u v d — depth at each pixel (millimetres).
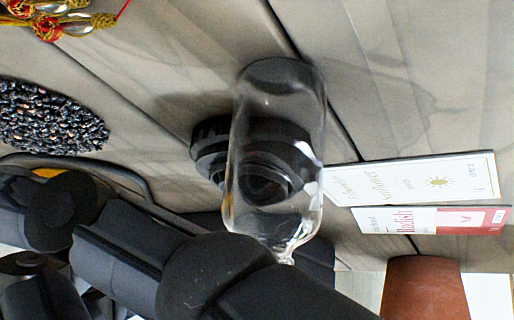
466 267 564
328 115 247
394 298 516
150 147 308
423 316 488
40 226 76
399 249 509
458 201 350
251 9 175
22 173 90
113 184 388
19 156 329
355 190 342
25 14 174
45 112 259
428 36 180
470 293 2500
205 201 409
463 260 531
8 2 173
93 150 310
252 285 57
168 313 61
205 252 63
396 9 168
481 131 246
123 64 218
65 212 75
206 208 429
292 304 54
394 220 403
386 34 181
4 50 216
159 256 67
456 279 514
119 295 68
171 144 300
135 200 80
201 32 191
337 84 217
